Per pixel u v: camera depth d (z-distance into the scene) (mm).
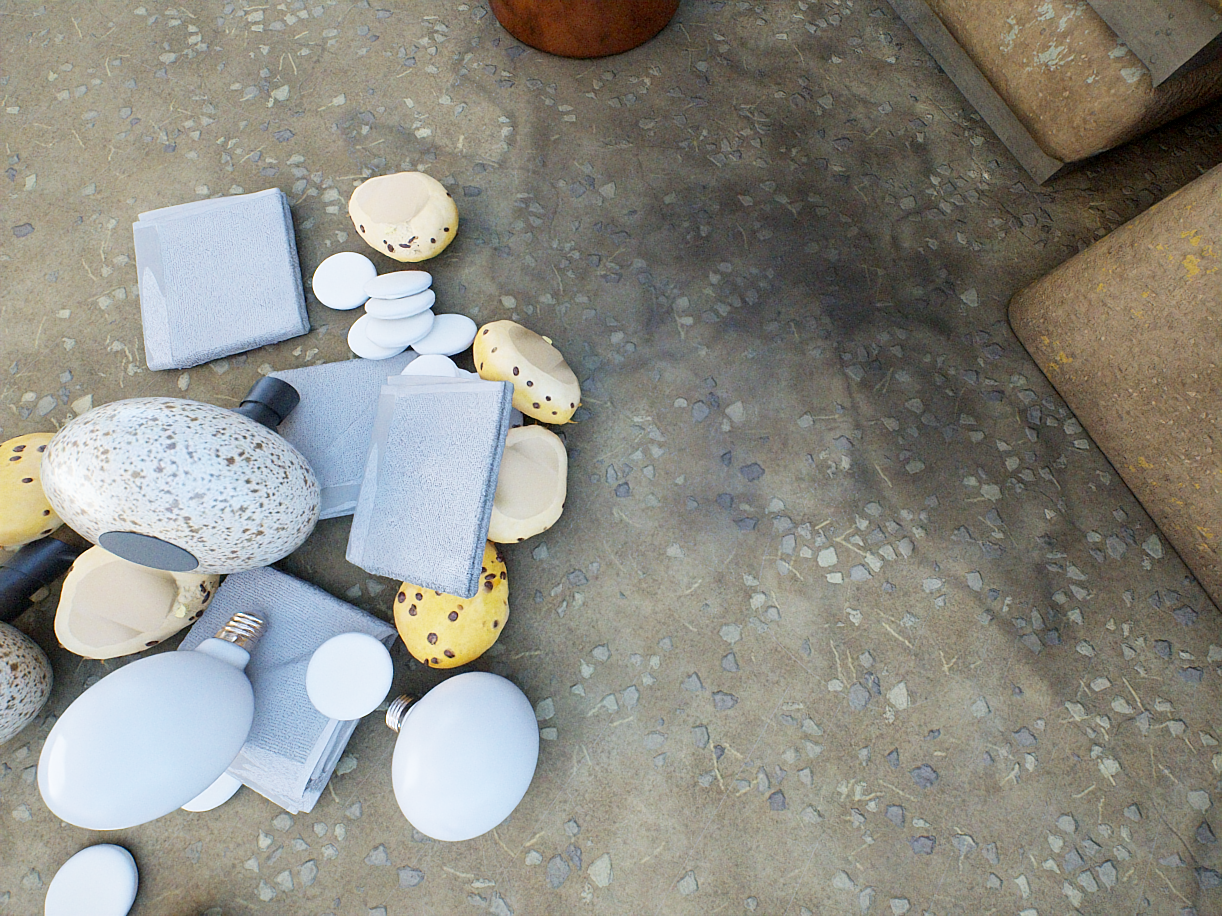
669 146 474
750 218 454
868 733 352
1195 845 338
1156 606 376
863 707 356
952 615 373
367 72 492
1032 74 415
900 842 336
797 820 339
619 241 448
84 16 506
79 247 441
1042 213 460
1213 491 342
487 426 312
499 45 502
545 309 431
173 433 259
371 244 409
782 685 359
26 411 404
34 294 429
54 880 318
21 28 501
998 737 353
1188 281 306
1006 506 393
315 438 387
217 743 274
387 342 380
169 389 409
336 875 328
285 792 317
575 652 363
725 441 404
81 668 357
